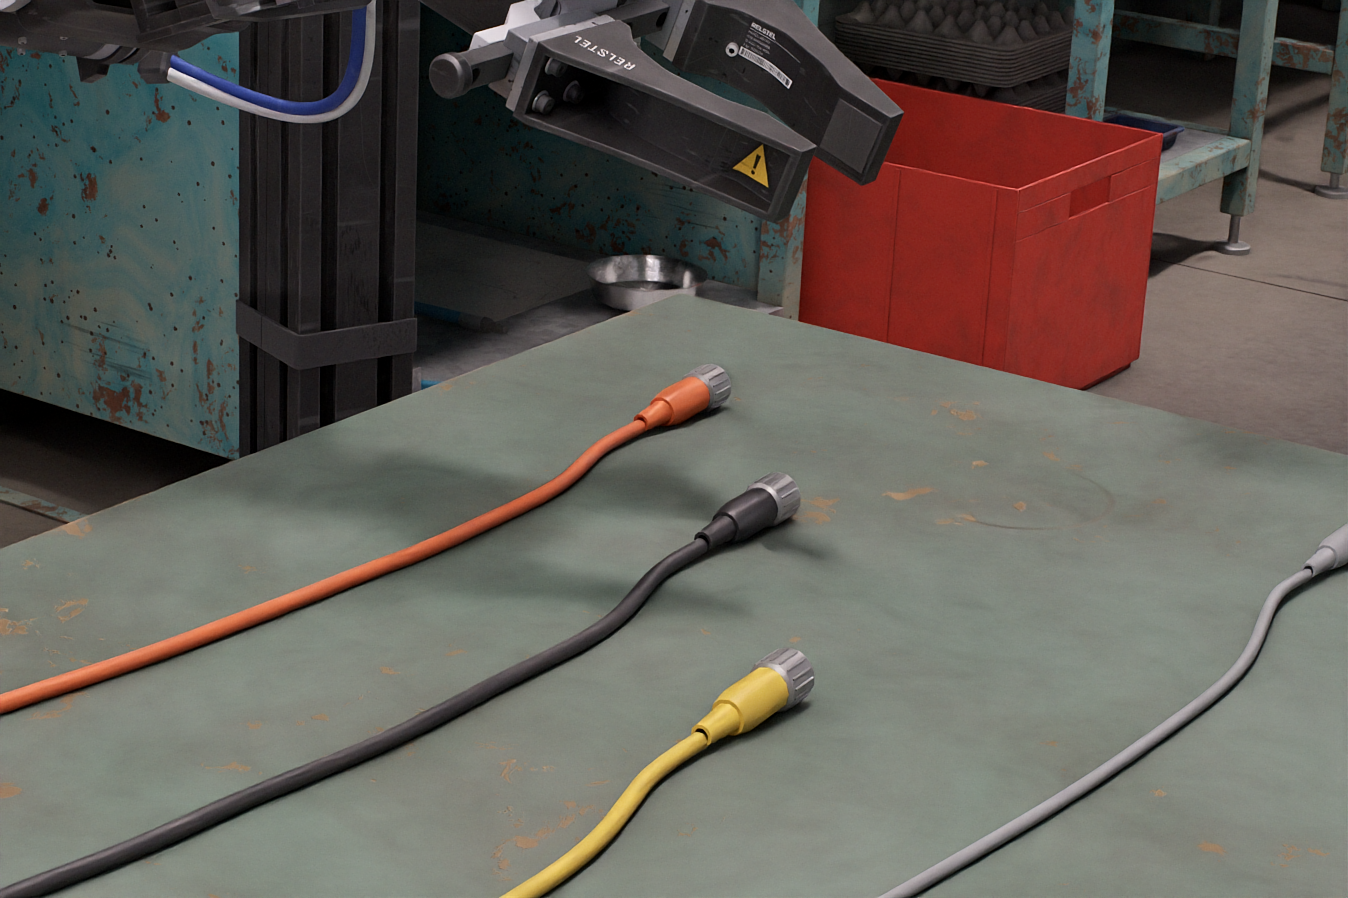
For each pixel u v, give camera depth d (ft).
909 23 14.257
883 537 3.190
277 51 4.367
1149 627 2.991
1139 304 12.921
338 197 4.417
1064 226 12.113
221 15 3.315
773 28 3.117
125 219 10.283
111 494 11.011
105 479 11.154
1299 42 16.003
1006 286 11.825
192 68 3.825
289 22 4.361
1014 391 3.679
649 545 3.135
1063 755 2.700
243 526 3.129
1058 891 2.453
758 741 2.696
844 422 3.538
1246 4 14.502
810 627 2.949
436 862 2.448
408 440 3.404
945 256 11.950
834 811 2.571
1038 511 3.287
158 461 11.362
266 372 4.561
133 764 2.590
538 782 2.596
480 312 11.746
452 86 2.857
